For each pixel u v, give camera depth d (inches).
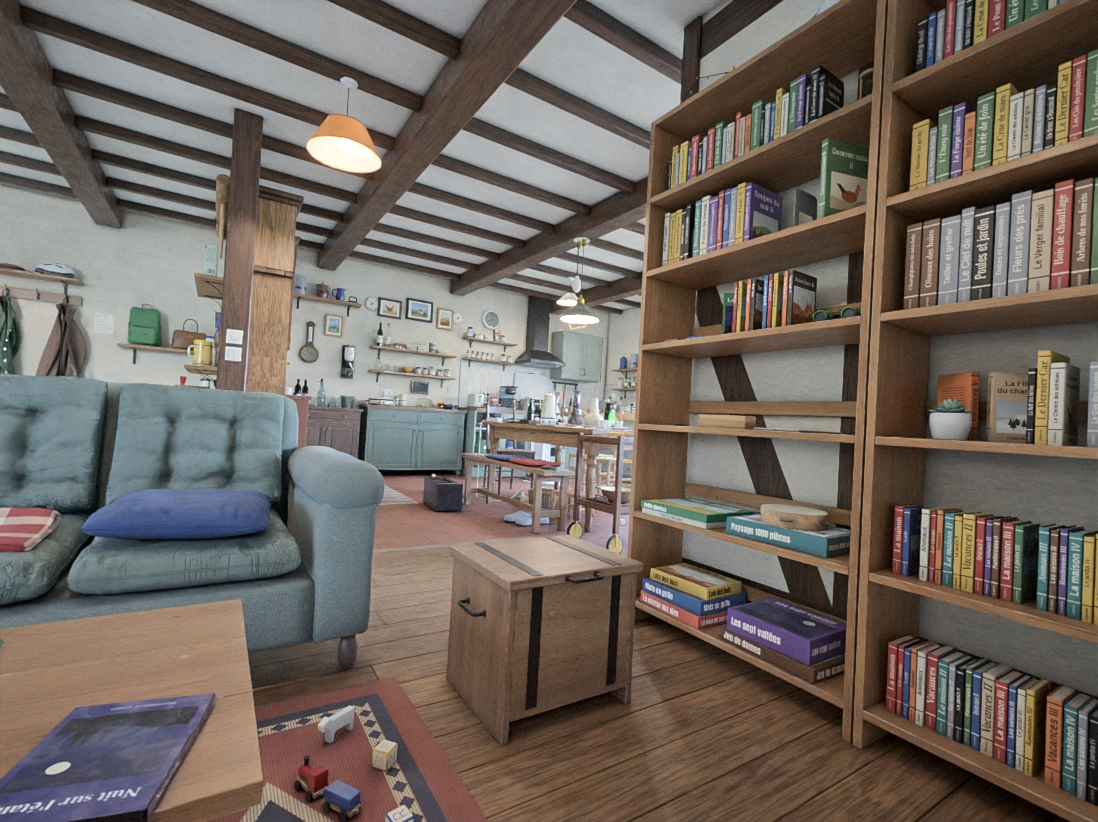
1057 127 44.23
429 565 105.74
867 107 55.70
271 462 73.35
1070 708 41.58
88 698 24.50
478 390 288.50
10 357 183.95
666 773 46.49
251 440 73.06
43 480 60.50
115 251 203.15
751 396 78.83
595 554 60.17
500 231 202.95
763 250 67.41
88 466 62.89
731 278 80.50
